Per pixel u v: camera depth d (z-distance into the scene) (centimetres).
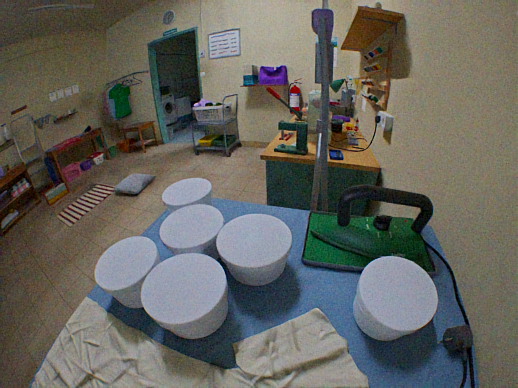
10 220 131.3
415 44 46.1
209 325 20.8
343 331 22.9
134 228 158.6
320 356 19.6
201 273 24.0
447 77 32.6
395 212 68.6
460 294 24.6
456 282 27.0
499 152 19.1
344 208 32.9
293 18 208.0
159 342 20.7
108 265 23.4
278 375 17.9
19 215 148.9
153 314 17.9
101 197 203.8
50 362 10.4
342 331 22.9
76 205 188.1
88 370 13.0
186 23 234.3
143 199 200.1
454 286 24.6
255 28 226.3
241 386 16.7
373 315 18.7
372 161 90.3
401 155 67.1
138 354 18.2
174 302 19.7
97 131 289.0
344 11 185.7
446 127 36.4
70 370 11.6
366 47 123.2
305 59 238.3
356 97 177.0
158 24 238.5
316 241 37.6
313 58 234.9
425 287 20.3
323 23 34.3
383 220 32.9
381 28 70.2
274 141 115.1
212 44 249.7
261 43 237.9
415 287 20.6
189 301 20.0
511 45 9.8
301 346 21.4
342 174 93.6
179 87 566.5
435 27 31.3
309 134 110.8
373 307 19.5
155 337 21.2
